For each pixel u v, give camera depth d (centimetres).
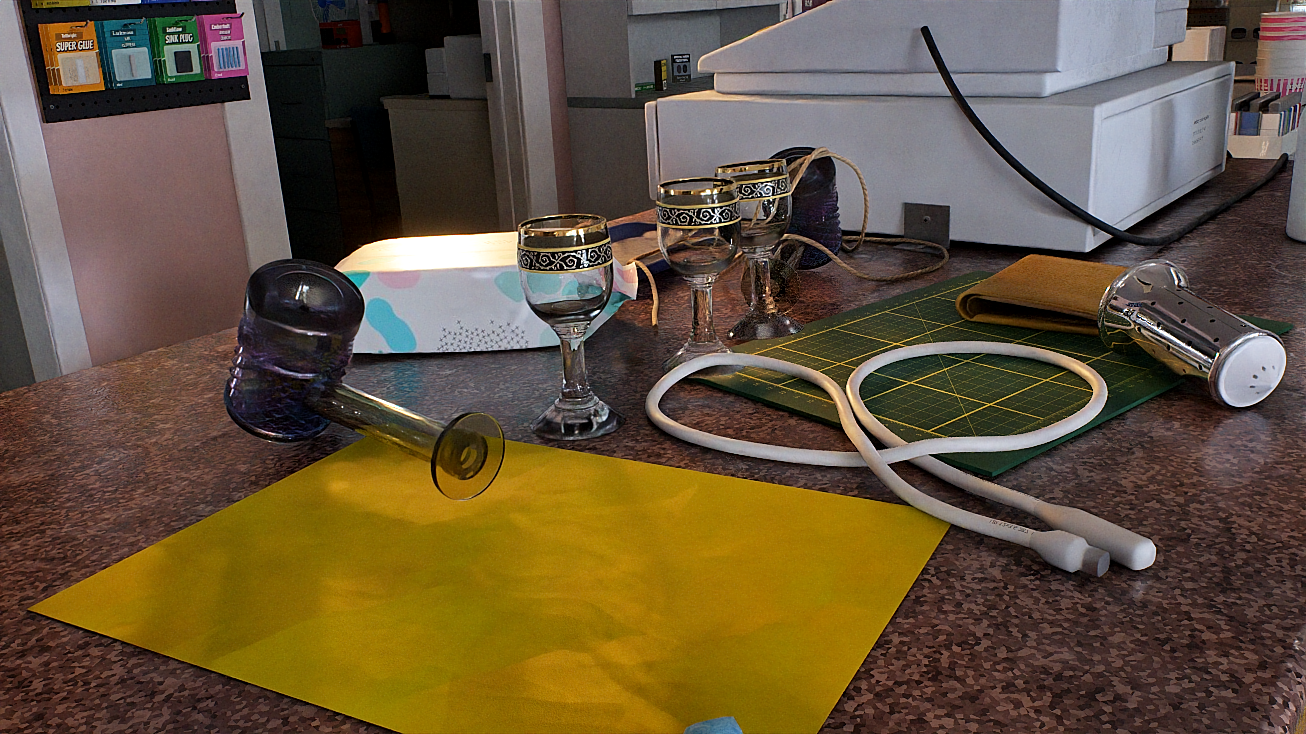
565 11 327.7
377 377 68.2
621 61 320.2
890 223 95.2
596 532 46.8
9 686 38.4
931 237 93.0
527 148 325.2
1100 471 50.0
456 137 351.4
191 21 236.1
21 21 216.8
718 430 57.1
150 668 39.0
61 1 215.0
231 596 43.3
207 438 59.9
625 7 314.2
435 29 520.1
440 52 349.8
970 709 34.3
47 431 62.3
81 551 47.9
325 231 509.8
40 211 223.8
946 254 88.9
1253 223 95.2
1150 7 101.4
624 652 38.2
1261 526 44.4
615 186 334.3
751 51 102.7
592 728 34.3
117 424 62.8
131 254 240.9
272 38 609.4
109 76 226.9
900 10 93.0
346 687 37.1
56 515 51.5
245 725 35.5
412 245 77.2
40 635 41.5
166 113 242.2
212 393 67.0
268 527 48.9
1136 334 60.4
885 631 38.7
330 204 502.0
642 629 39.5
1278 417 54.8
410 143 365.5
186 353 75.3
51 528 50.2
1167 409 56.6
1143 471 49.8
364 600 42.5
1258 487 47.7
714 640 38.6
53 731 35.8
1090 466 50.6
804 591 41.4
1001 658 36.8
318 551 46.5
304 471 54.7
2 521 51.2
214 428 61.3
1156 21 103.4
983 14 88.9
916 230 93.7
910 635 38.4
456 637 39.6
